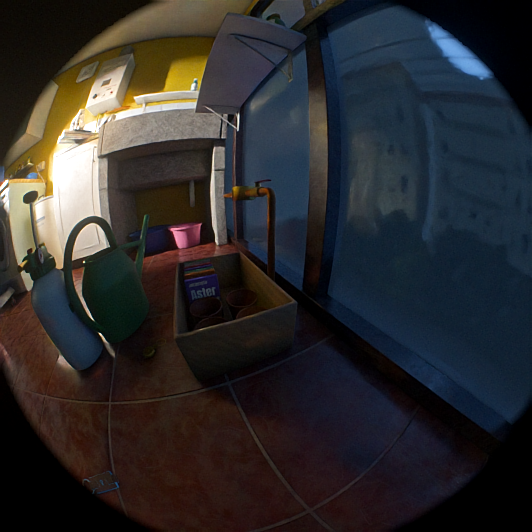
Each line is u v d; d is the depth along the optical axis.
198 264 0.403
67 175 0.347
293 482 0.081
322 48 0.140
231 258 0.495
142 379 0.199
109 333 0.238
